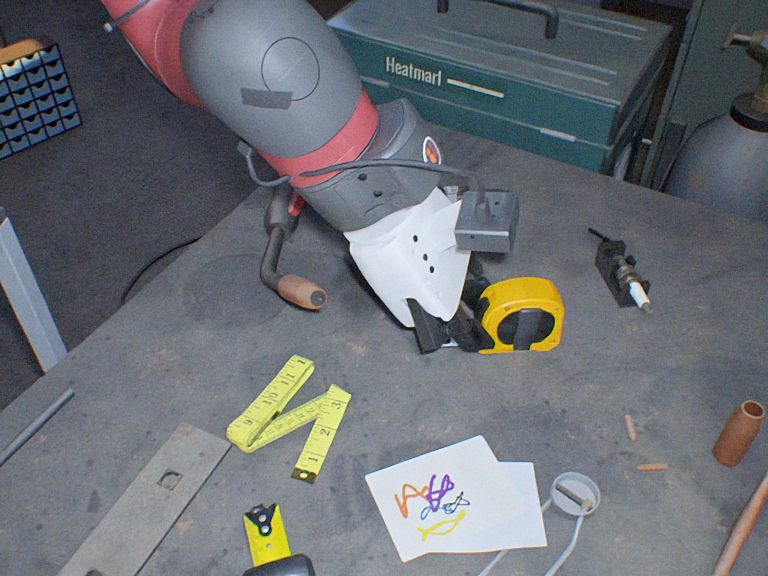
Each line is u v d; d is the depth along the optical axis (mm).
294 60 457
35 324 965
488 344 661
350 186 516
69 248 2095
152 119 2578
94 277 2011
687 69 1394
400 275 569
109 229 2155
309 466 600
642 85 1095
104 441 619
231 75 454
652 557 549
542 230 816
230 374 670
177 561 545
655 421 635
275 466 603
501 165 903
